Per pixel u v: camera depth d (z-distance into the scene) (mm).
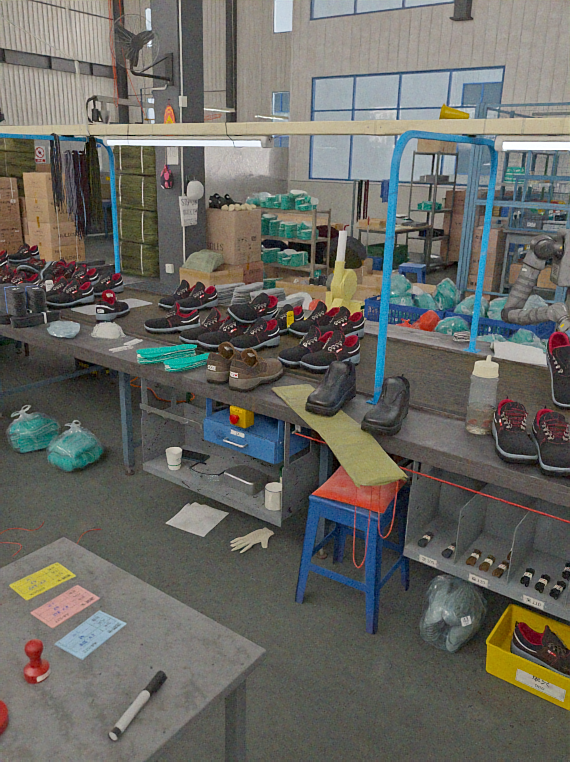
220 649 1178
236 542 2829
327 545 2754
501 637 2261
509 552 2166
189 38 6081
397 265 9260
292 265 7447
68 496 3203
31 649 1077
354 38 12214
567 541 2144
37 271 4170
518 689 2093
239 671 1129
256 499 2676
